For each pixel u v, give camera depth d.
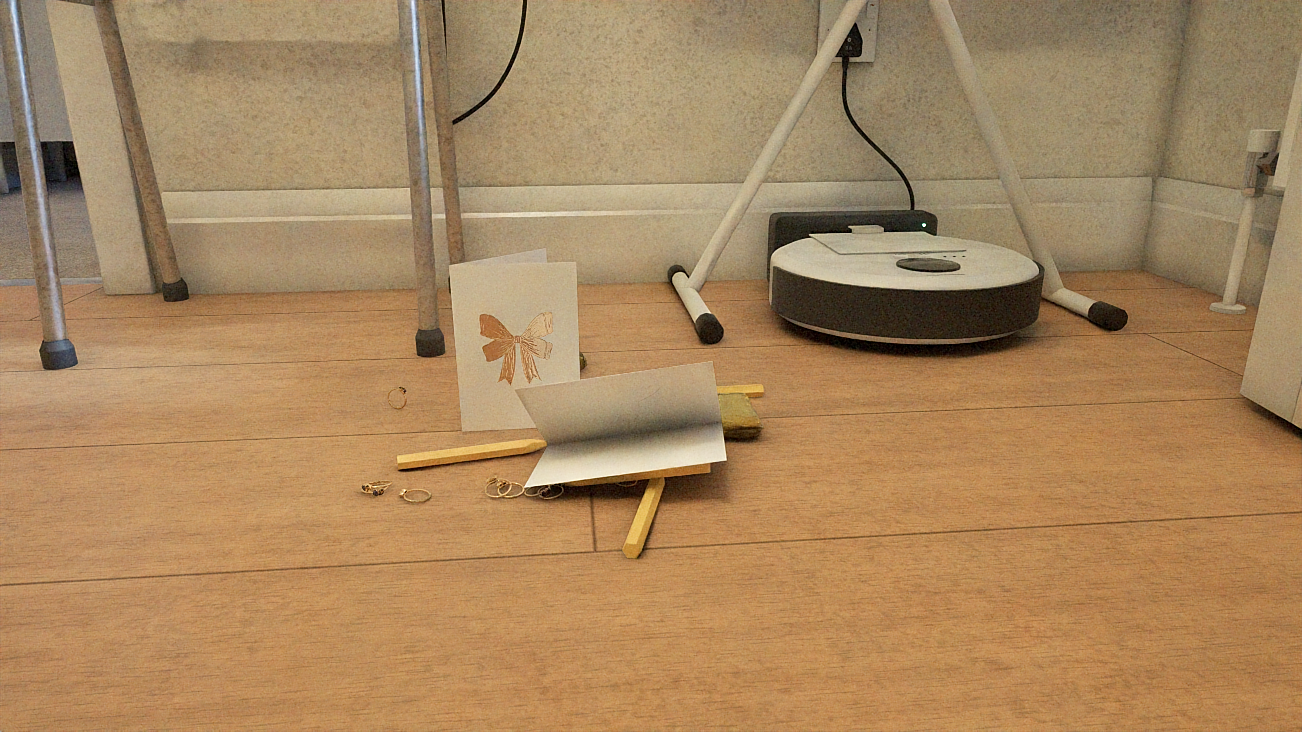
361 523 0.611
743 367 0.939
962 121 1.325
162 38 1.177
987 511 0.625
